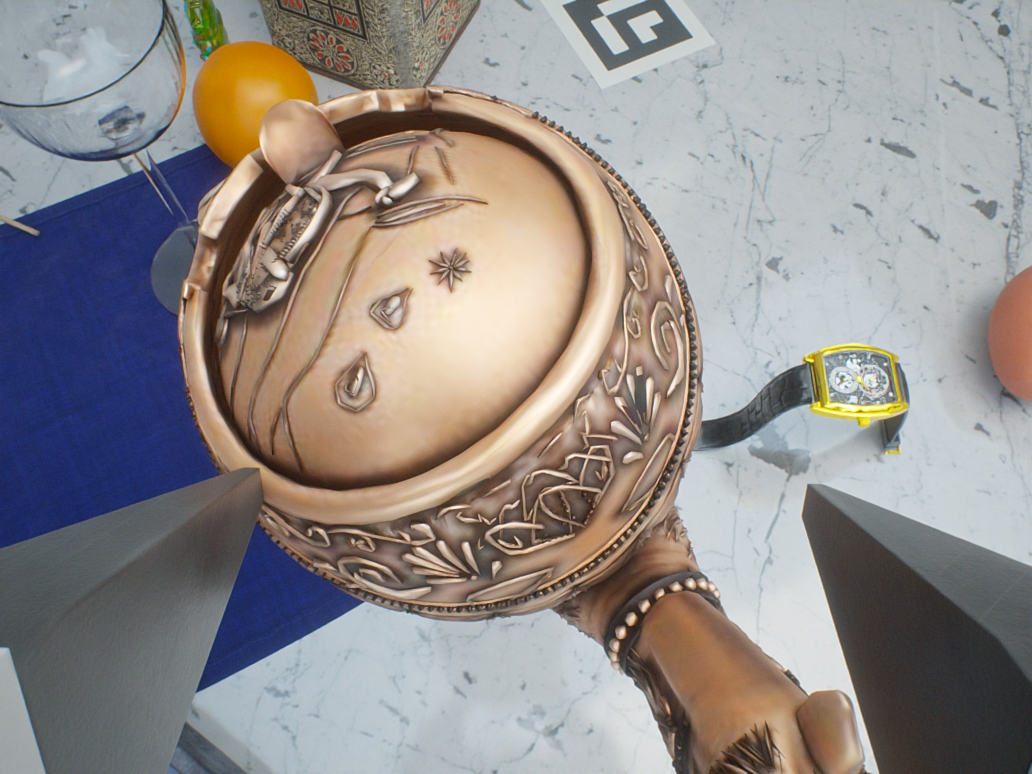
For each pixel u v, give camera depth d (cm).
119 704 8.7
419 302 12.0
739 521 41.3
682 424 14.0
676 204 48.5
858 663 10.7
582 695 38.2
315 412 12.4
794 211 48.3
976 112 51.0
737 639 13.5
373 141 14.4
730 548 40.8
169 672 9.9
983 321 45.5
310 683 38.4
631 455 12.8
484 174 13.1
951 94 51.6
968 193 48.7
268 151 14.4
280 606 39.7
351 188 13.0
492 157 13.5
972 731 7.9
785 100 51.4
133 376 44.3
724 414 43.5
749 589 40.0
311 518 12.8
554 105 51.3
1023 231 47.7
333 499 12.5
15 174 49.4
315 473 12.9
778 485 42.0
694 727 12.5
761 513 41.4
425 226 12.3
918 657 9.0
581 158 14.0
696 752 12.3
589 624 16.5
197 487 11.8
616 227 13.1
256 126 43.9
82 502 41.6
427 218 12.4
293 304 12.5
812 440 42.9
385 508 12.1
